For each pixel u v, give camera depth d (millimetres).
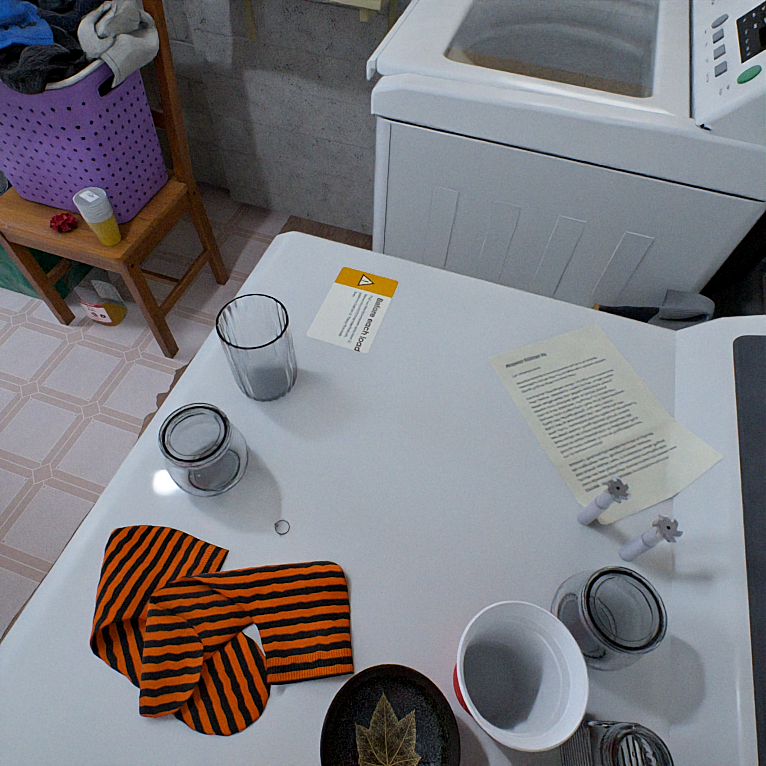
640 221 896
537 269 1050
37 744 369
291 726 380
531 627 346
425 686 365
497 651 407
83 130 1139
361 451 506
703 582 429
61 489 1423
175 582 424
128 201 1337
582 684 310
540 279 1066
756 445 470
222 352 566
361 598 431
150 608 405
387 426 522
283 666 398
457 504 479
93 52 1077
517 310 616
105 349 1691
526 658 376
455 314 609
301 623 415
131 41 1125
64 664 397
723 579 420
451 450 510
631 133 788
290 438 511
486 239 1030
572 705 309
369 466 497
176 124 1365
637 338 598
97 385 1613
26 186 1349
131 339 1717
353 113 1653
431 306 614
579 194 893
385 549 454
